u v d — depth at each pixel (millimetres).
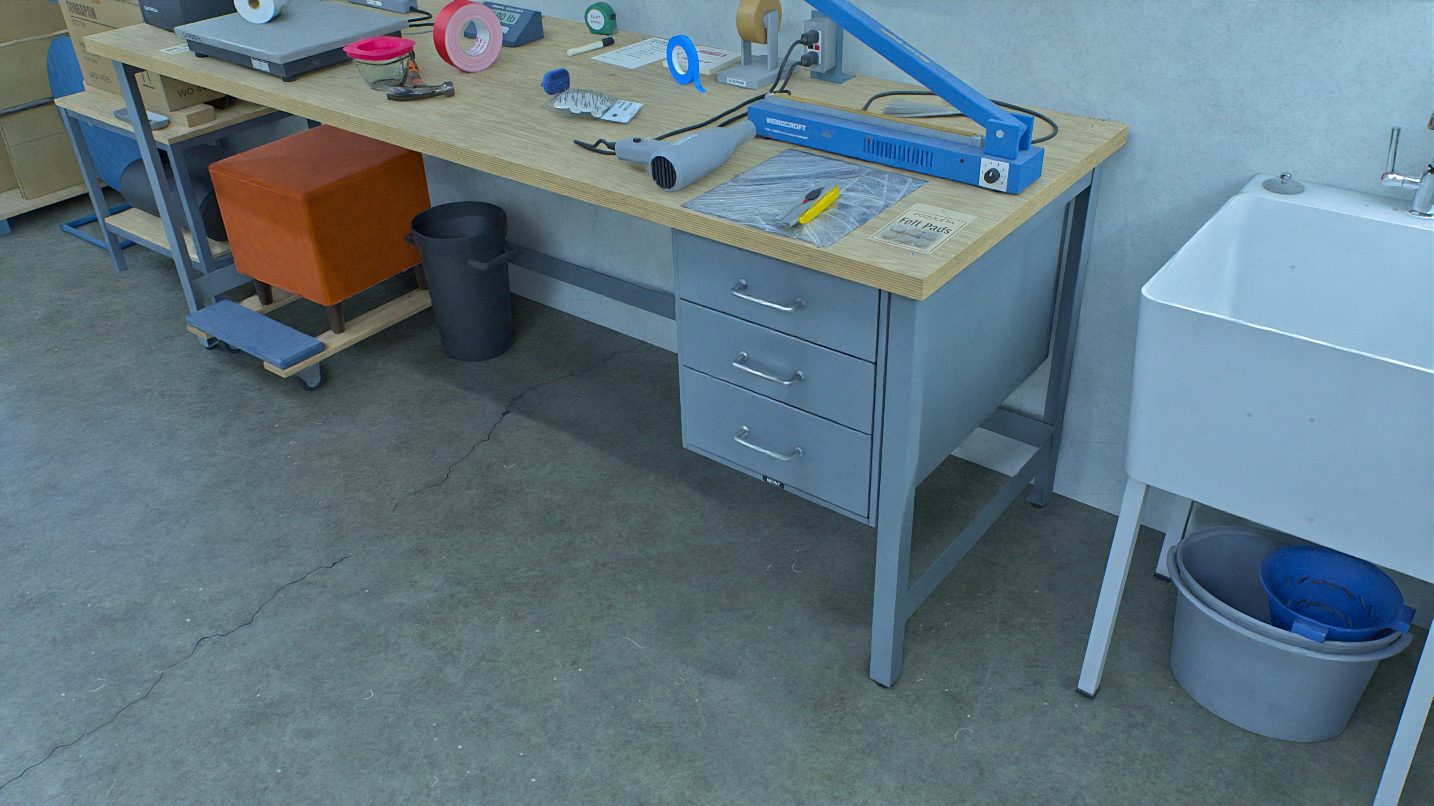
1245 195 2084
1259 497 1818
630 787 2086
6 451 3050
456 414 3140
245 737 2212
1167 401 1833
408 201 3312
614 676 2314
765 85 2522
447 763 2144
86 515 2809
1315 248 2055
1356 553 1765
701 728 2196
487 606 2496
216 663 2378
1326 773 2078
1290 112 2100
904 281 1755
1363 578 2109
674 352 3391
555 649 2382
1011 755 2125
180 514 2801
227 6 3018
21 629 2481
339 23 2786
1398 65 1969
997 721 2192
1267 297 2136
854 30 2060
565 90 2408
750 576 2554
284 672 2351
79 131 3699
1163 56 2190
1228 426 1790
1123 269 2424
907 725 2189
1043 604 2456
